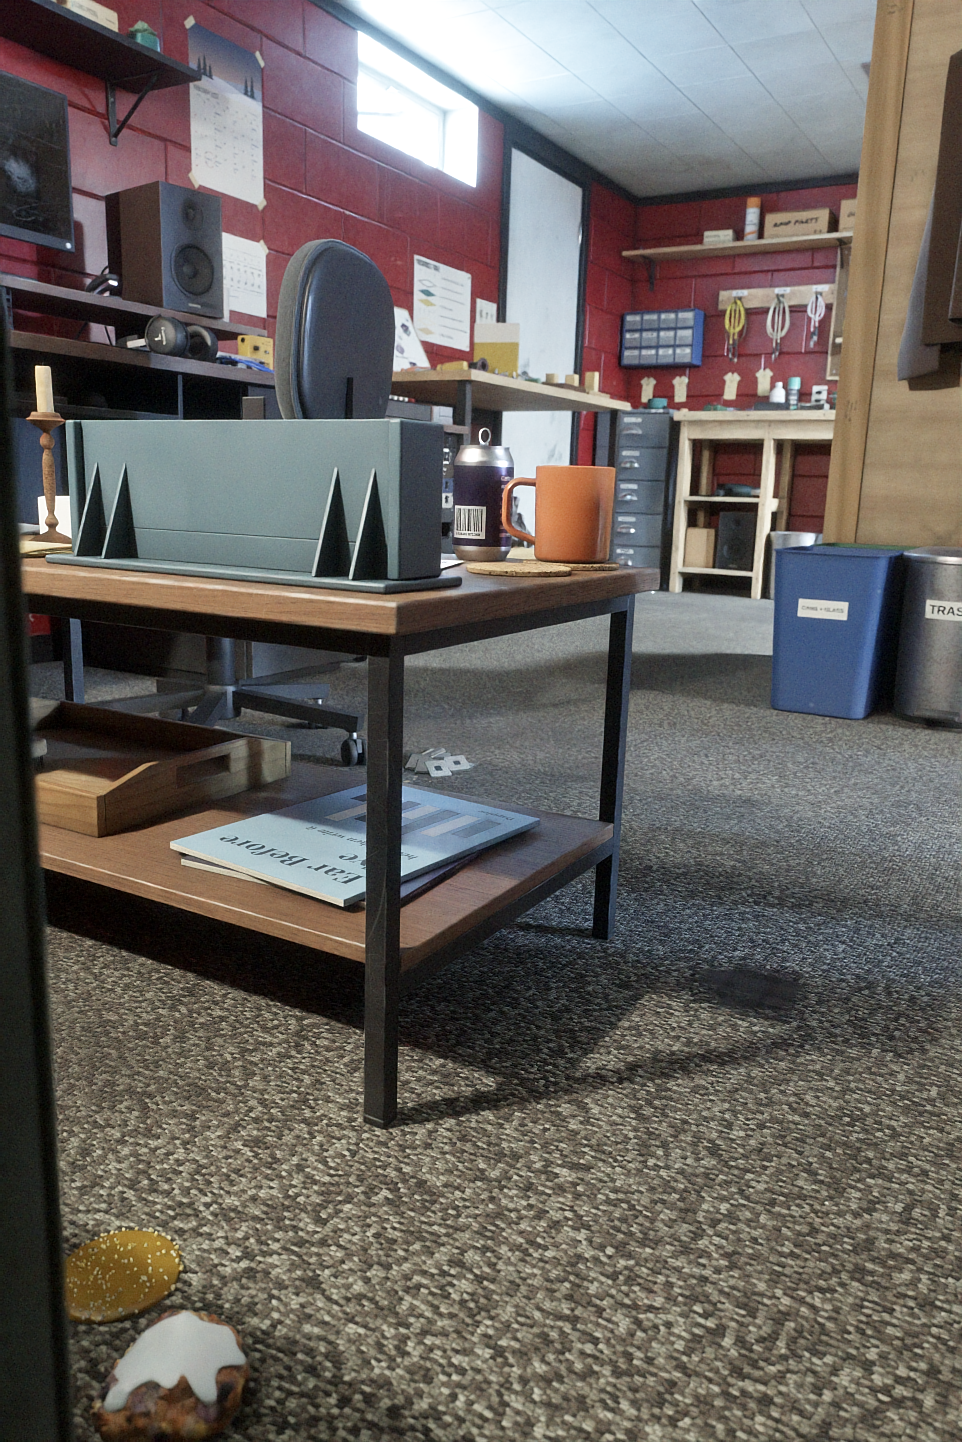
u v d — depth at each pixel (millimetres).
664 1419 594
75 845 1064
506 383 3564
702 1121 875
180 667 2691
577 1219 753
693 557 5548
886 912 1332
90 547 954
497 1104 890
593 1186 789
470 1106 886
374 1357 629
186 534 910
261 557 873
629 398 5990
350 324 1763
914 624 2449
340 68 3616
